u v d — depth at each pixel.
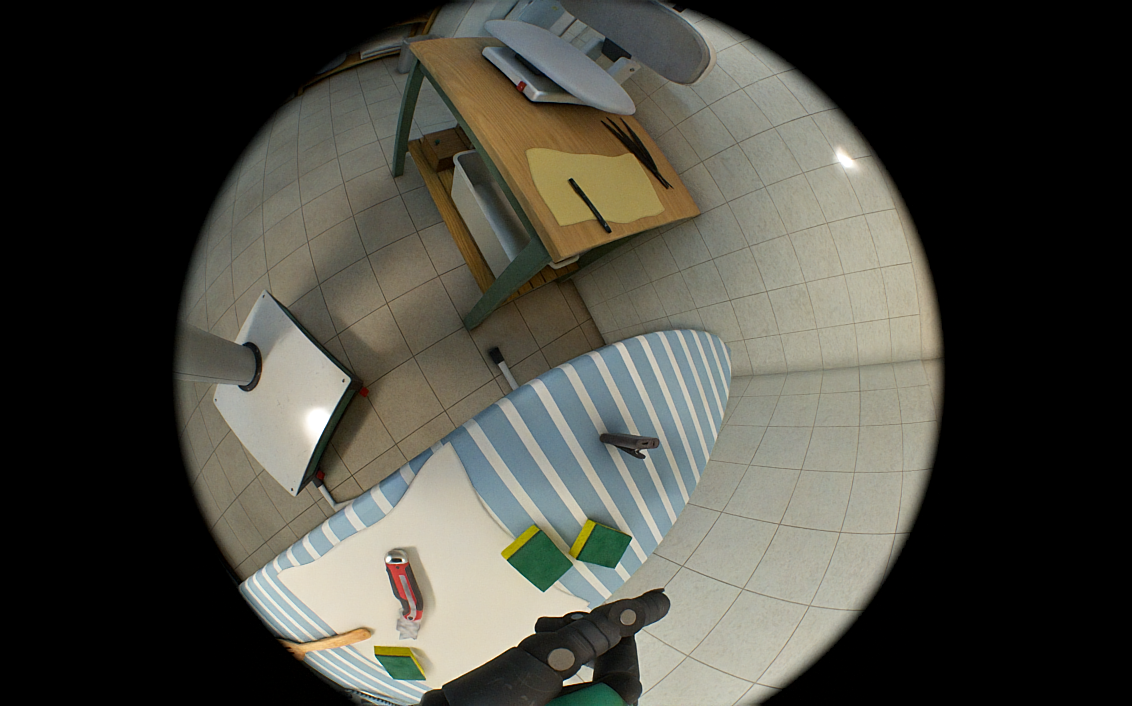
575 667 0.070
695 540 0.475
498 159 0.420
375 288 0.973
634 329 1.284
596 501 0.367
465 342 1.157
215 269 0.439
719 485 0.575
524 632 0.295
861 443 0.333
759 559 0.334
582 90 0.356
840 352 0.551
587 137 0.522
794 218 0.495
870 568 0.114
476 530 0.287
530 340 1.299
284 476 0.522
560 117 0.490
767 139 0.399
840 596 0.131
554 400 0.347
